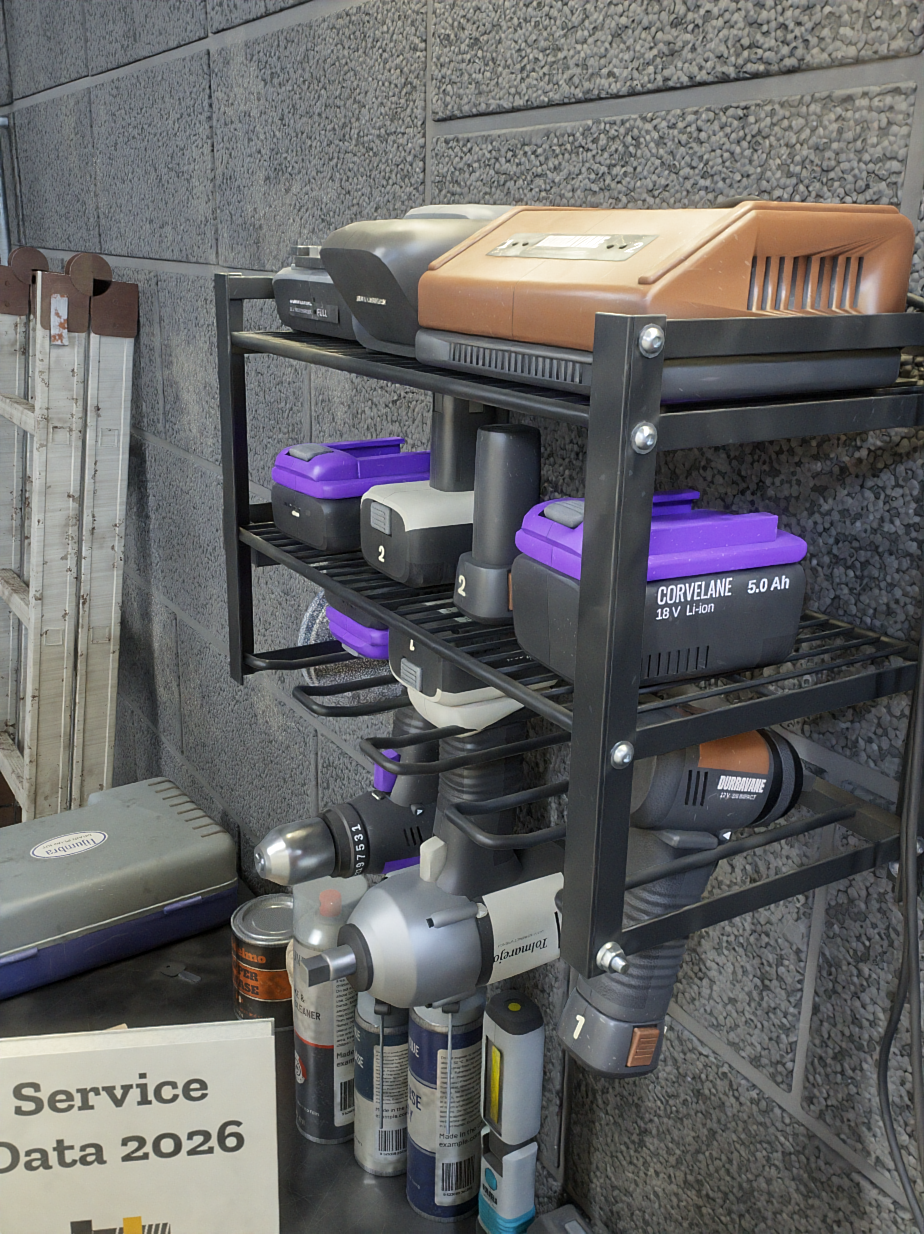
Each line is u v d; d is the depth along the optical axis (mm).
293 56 1098
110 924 1288
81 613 1667
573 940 509
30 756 1685
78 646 1680
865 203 591
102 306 1566
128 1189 787
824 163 609
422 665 713
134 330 1596
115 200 1611
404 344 633
